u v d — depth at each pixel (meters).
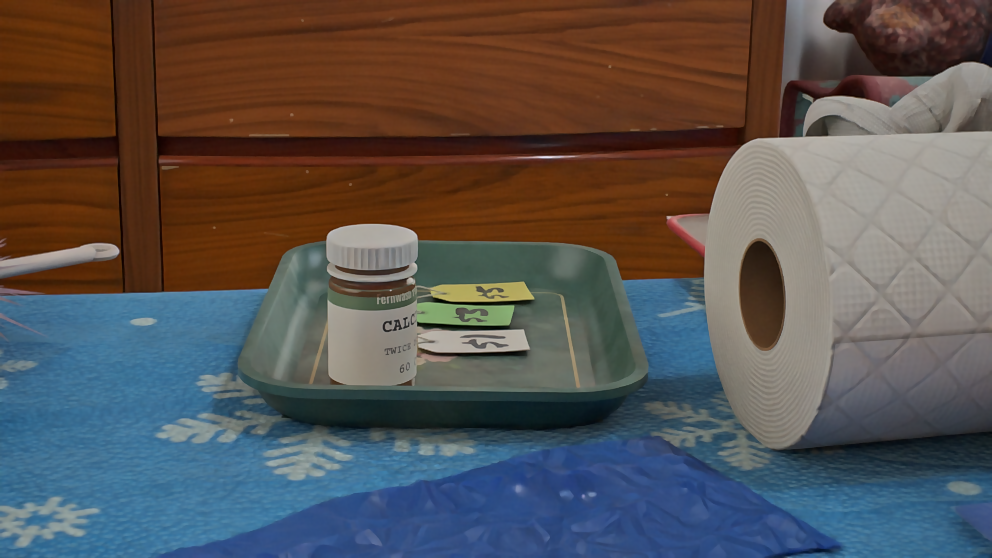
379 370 0.654
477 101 1.549
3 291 0.727
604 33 1.558
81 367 0.709
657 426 0.653
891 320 0.577
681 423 0.657
